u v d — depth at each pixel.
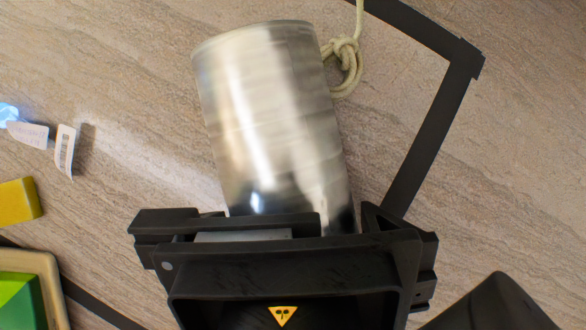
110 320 0.257
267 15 0.221
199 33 0.223
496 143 0.235
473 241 0.247
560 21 0.220
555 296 0.259
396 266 0.111
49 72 0.224
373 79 0.228
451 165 0.237
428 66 0.227
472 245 0.247
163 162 0.236
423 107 0.231
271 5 0.220
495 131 0.234
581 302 0.260
